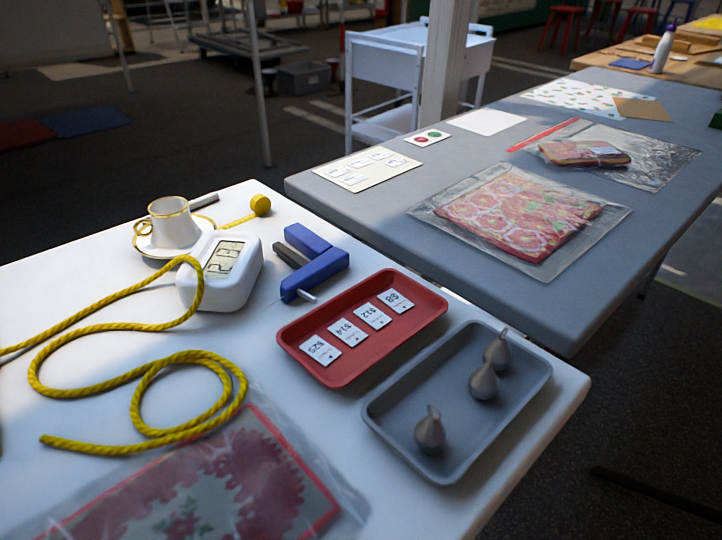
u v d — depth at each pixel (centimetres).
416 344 56.0
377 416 47.2
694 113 128.3
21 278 64.8
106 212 226.0
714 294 183.0
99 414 47.3
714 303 178.6
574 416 136.6
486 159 100.6
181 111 346.3
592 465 124.2
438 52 124.7
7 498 40.3
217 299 57.8
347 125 206.7
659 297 181.4
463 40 124.5
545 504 115.6
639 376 149.2
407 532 38.7
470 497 41.1
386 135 204.9
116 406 48.1
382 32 201.1
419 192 87.7
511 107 129.7
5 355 53.4
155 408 48.0
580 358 155.0
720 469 124.0
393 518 39.6
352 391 50.2
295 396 49.5
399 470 43.0
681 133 115.5
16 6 311.8
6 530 38.2
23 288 63.1
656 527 111.7
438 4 118.8
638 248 73.6
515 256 71.3
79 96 370.8
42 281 64.3
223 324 58.2
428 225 78.1
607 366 152.4
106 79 410.9
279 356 54.0
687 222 81.2
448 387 50.6
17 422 46.4
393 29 205.8
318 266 63.9
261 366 52.8
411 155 101.6
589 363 153.3
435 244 73.5
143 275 65.8
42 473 42.2
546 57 510.7
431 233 76.1
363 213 81.0
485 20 570.3
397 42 171.0
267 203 79.5
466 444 45.1
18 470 42.4
